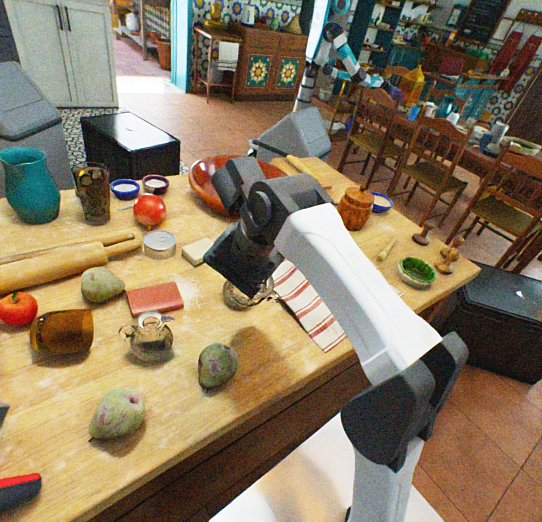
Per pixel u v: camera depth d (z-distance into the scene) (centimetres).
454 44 623.8
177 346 70.3
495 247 303.0
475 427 164.7
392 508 37.6
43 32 307.3
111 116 253.4
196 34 421.8
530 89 557.4
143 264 86.1
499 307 169.6
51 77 328.9
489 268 195.0
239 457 116.1
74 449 53.2
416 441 36.5
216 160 122.3
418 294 98.1
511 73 566.7
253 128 409.9
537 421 174.3
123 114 260.4
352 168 375.5
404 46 593.2
